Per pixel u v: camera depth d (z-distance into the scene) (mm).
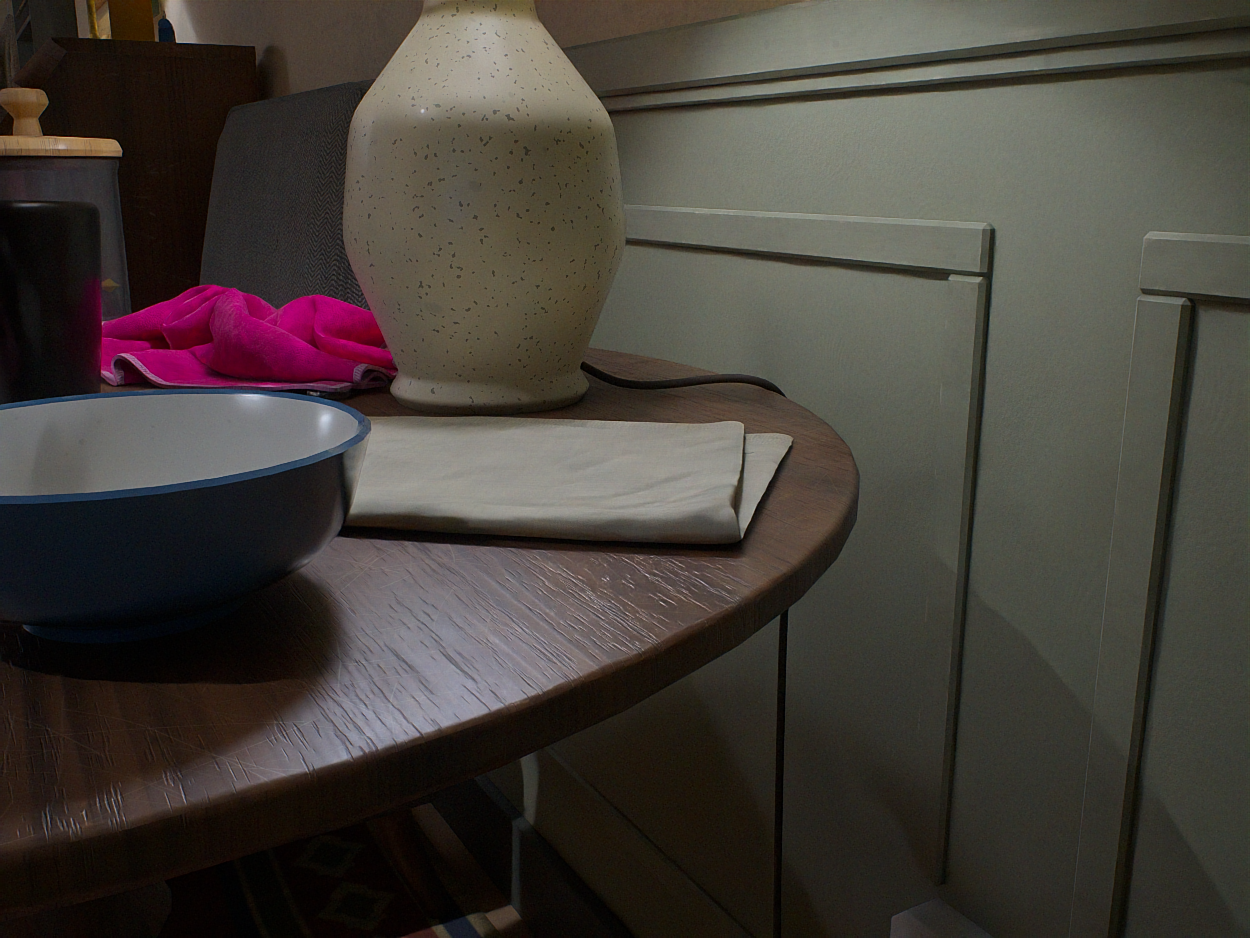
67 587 282
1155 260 573
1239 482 556
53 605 285
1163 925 625
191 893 1445
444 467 488
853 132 758
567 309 607
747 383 679
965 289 683
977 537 707
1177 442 581
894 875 815
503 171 565
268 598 351
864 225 750
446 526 407
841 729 847
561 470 483
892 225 728
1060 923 688
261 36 2020
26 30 4542
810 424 591
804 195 809
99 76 1851
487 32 581
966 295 682
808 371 829
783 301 844
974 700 726
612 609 343
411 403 625
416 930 1376
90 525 275
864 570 803
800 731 891
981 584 709
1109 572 619
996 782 719
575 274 597
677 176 944
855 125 756
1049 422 650
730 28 832
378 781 258
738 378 676
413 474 477
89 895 233
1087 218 612
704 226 908
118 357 692
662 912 1124
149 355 703
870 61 716
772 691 917
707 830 1031
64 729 269
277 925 1384
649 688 313
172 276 1968
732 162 877
